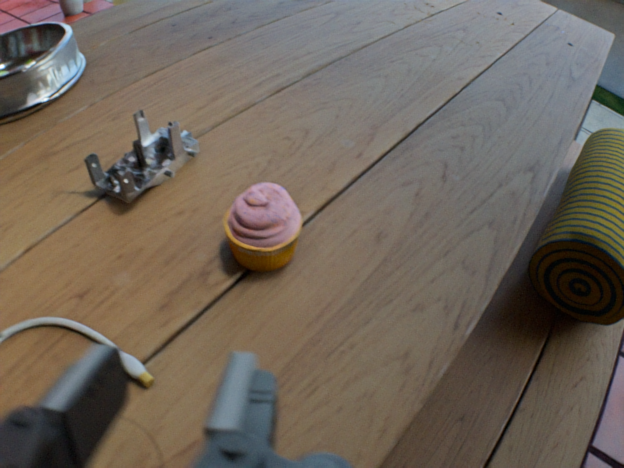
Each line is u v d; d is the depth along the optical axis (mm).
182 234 379
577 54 756
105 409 115
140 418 270
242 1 779
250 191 338
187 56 611
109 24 705
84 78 565
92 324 314
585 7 2187
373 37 683
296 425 276
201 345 310
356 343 319
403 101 547
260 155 456
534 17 882
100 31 683
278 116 506
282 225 333
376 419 281
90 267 349
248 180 430
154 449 257
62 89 526
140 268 352
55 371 284
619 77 2295
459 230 401
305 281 354
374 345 319
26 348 293
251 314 330
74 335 306
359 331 326
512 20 837
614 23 2121
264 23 702
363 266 367
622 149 810
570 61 721
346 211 408
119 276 345
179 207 401
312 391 293
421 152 476
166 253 364
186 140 452
